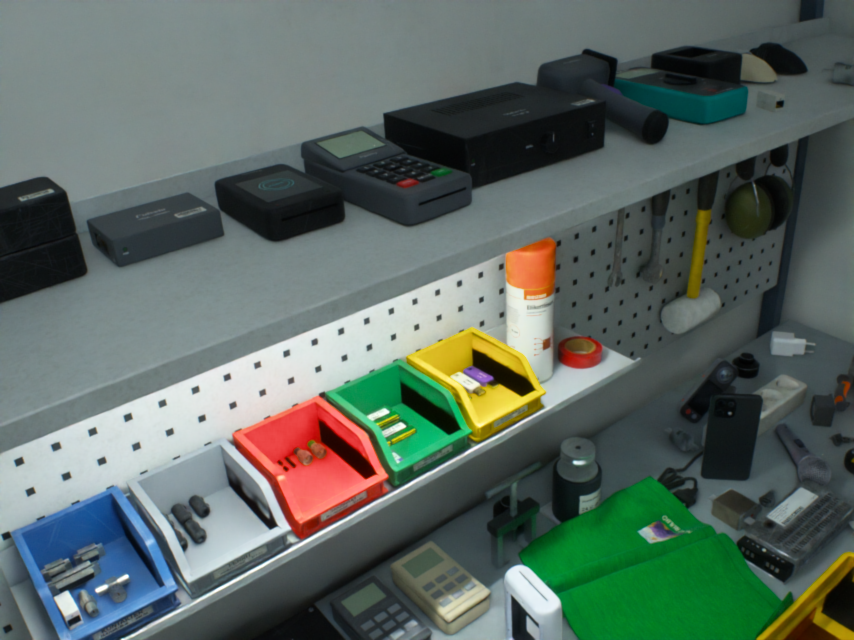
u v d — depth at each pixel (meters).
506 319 1.100
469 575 1.112
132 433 0.867
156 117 0.796
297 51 0.864
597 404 1.466
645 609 1.078
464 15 0.982
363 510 0.900
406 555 1.152
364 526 1.195
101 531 0.863
